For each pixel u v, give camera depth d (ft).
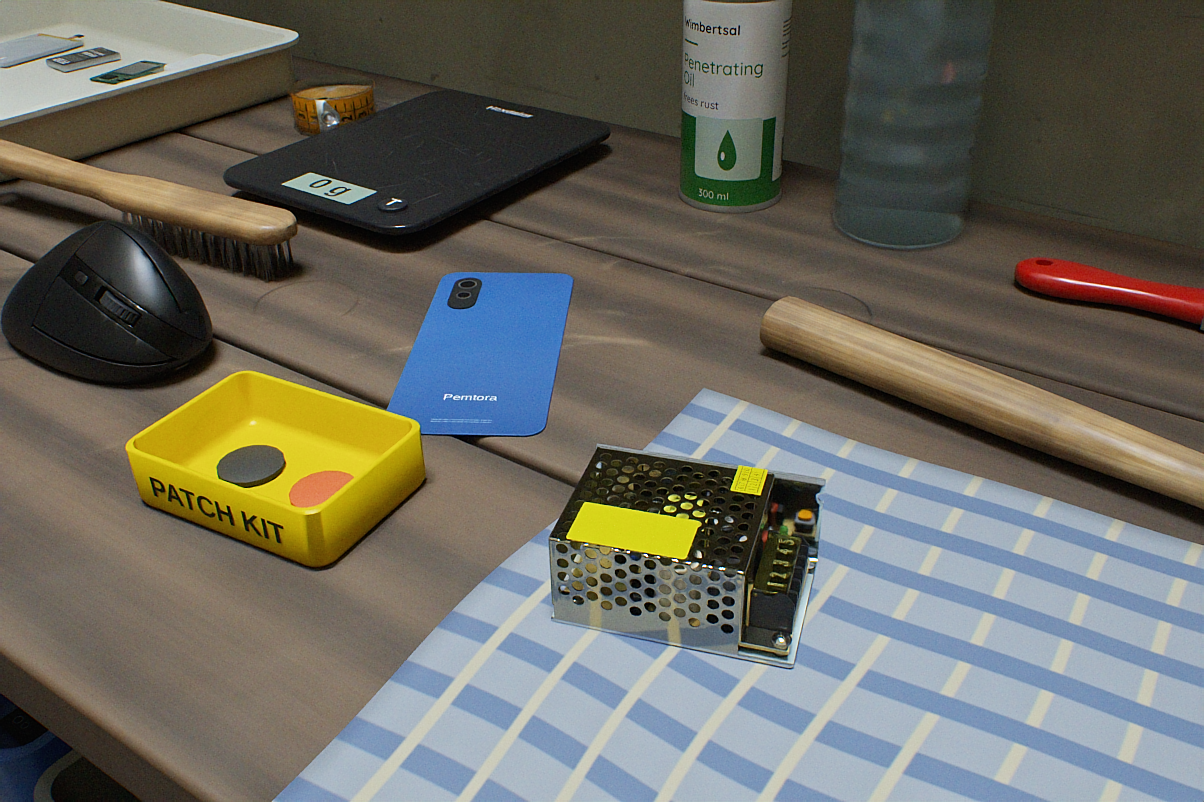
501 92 3.018
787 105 2.545
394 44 3.168
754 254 2.162
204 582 1.392
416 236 2.261
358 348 1.880
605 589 1.329
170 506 1.489
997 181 2.343
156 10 3.363
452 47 3.048
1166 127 2.112
